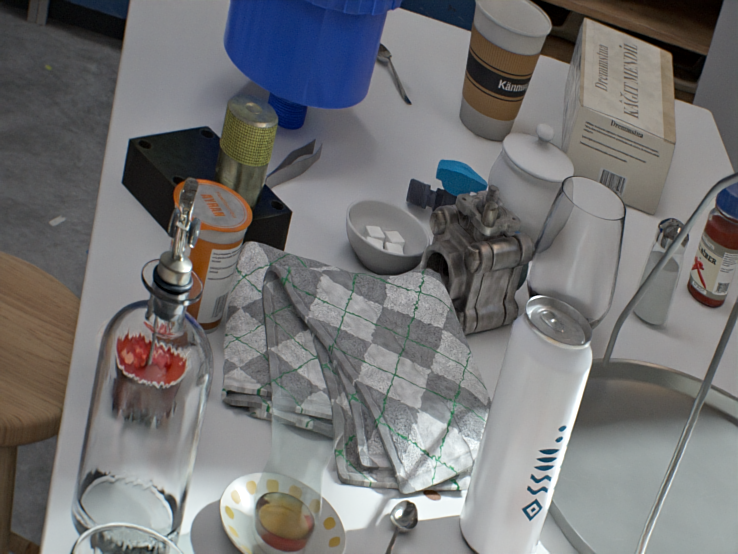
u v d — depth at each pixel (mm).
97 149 3353
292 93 1768
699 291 1861
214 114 1819
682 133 2190
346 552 1362
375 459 1444
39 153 3272
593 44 2094
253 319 1528
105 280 1528
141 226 1612
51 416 1910
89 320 1476
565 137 2012
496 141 1995
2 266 2083
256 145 1576
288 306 1552
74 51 3613
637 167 1967
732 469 1637
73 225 3130
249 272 1575
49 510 1285
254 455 1414
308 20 1739
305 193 1760
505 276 1663
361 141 1884
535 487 1378
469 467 1465
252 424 1444
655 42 4235
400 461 1443
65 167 3266
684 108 2252
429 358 1540
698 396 1406
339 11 1741
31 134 3313
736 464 1646
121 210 1621
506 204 1806
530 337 1344
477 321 1655
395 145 1904
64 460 1331
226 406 1451
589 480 1544
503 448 1370
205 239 1472
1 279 2065
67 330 2033
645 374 1700
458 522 1439
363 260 1677
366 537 1384
